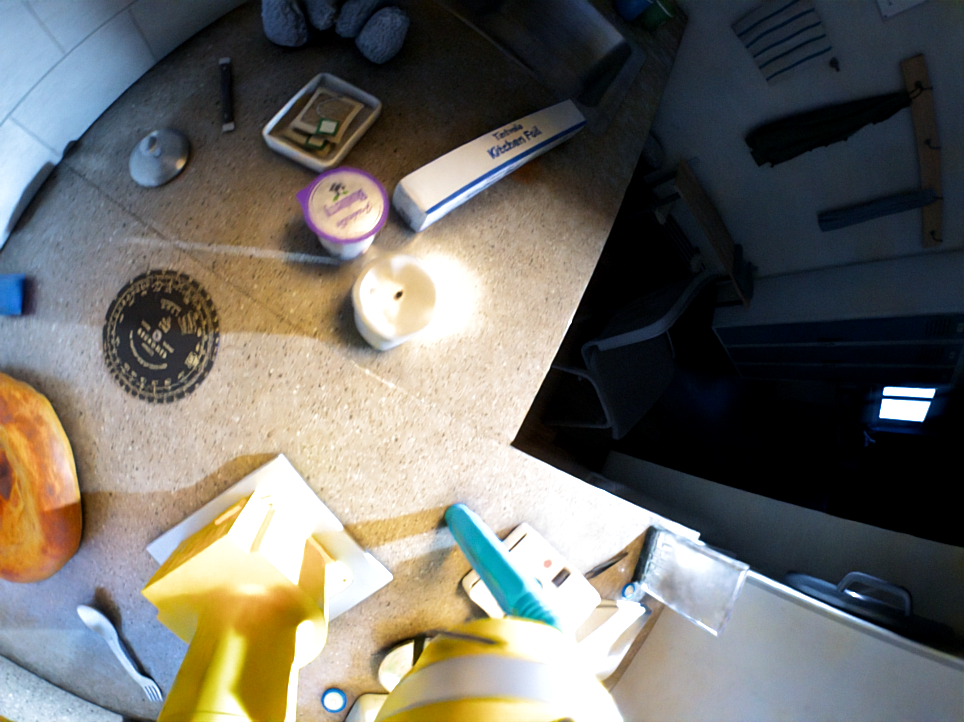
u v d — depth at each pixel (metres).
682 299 0.691
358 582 0.259
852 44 0.447
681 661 0.438
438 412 0.309
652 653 0.497
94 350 0.162
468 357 0.323
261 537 0.179
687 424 2.108
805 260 1.432
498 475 0.339
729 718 0.287
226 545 0.153
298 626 0.163
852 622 0.239
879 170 0.727
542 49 0.595
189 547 0.159
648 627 0.517
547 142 0.316
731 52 0.802
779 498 3.981
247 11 0.194
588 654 0.400
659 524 0.494
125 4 0.087
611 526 0.429
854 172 0.832
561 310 0.378
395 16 0.215
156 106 0.169
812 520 0.681
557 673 0.056
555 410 1.507
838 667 0.211
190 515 0.195
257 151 0.224
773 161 1.034
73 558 0.131
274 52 0.217
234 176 0.217
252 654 0.110
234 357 0.225
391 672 0.260
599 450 1.653
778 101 0.850
